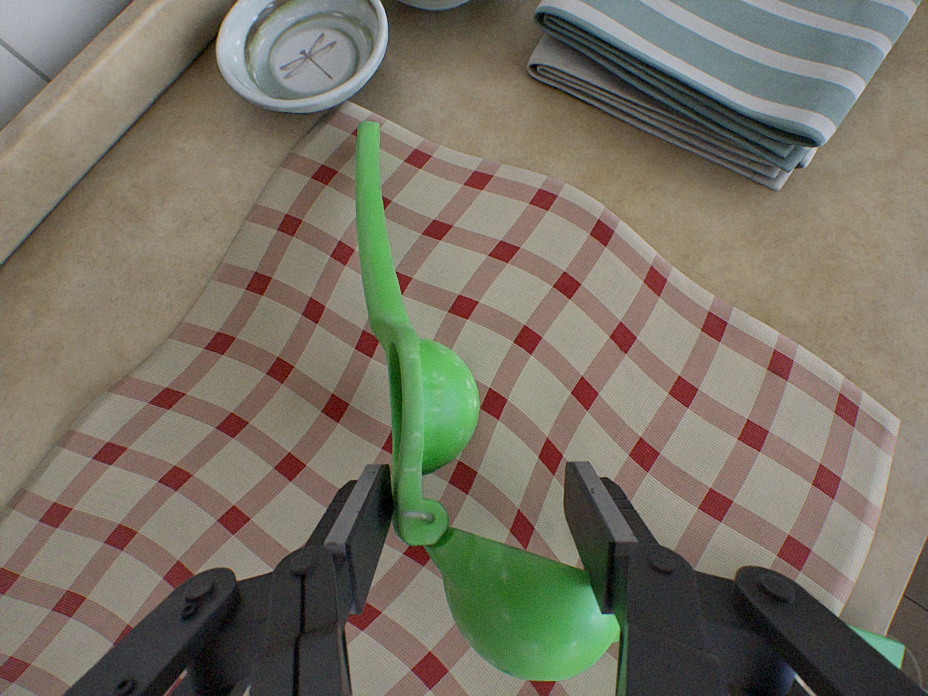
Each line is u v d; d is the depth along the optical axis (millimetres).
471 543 100
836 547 145
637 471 155
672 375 162
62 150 183
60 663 148
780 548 146
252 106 202
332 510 97
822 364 160
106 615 152
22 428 170
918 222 173
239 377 170
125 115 197
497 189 184
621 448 157
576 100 195
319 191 188
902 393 158
